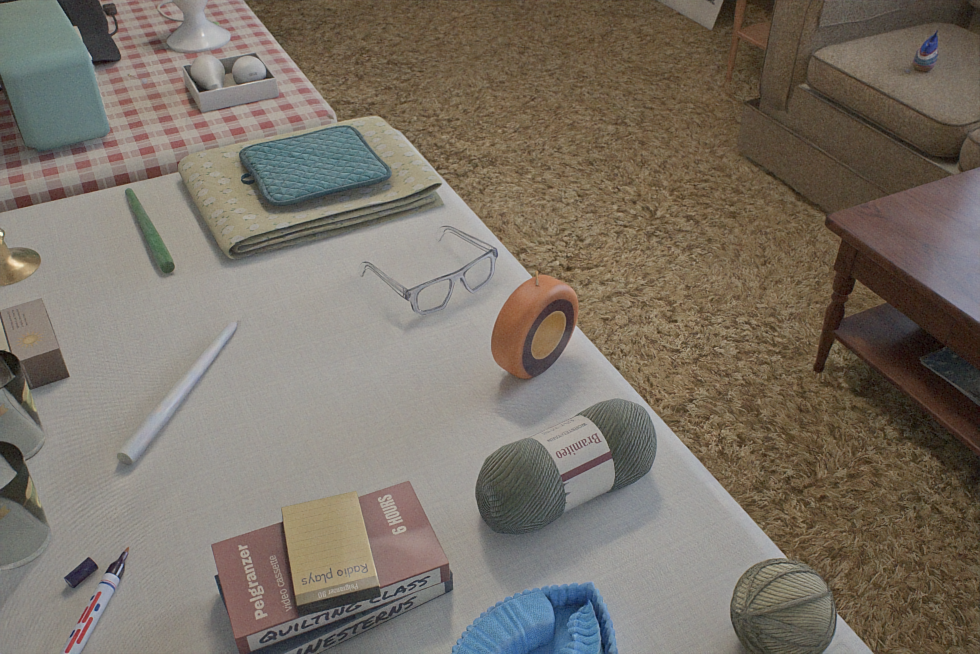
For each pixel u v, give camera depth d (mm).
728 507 936
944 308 1729
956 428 1854
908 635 1654
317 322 1163
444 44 3721
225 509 931
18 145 1521
